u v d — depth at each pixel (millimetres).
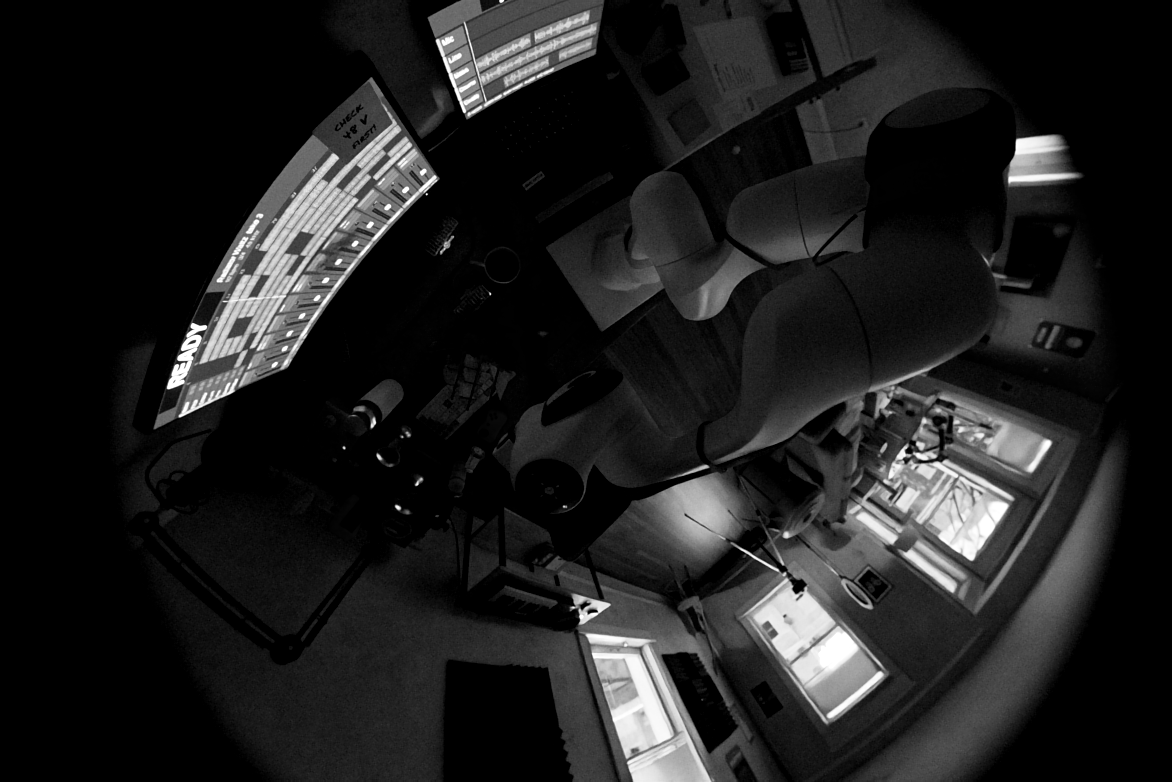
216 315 175
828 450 1841
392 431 665
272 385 481
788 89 566
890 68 708
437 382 663
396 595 923
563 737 945
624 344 1606
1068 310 1420
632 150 468
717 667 2794
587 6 243
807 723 1937
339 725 449
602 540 2336
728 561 3455
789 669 2481
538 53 289
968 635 1525
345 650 617
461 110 315
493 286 617
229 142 141
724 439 266
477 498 1697
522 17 220
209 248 132
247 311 217
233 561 490
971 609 1662
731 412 283
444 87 332
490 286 614
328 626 624
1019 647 996
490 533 1520
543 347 728
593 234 632
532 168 428
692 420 2077
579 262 653
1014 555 1625
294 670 459
